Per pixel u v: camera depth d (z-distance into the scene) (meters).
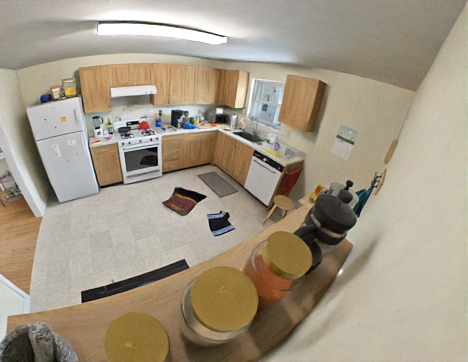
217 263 0.362
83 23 0.846
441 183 0.065
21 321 0.202
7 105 1.554
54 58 1.763
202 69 2.798
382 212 0.270
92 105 2.402
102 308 0.265
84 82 2.153
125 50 2.094
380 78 0.861
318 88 1.566
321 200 0.260
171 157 3.251
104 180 2.898
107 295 0.562
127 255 1.900
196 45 1.829
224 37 1.293
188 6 0.726
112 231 2.198
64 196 2.550
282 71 2.154
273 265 0.184
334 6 0.344
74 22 0.789
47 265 1.639
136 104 2.972
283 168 2.121
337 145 1.717
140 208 2.610
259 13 0.676
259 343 0.208
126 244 2.035
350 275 0.204
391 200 0.243
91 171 2.554
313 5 0.408
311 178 2.223
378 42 0.403
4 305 0.855
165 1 0.665
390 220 0.181
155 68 2.477
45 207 2.495
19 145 1.895
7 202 2.512
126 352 0.131
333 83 1.502
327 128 1.797
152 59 2.612
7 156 1.642
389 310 0.054
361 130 1.351
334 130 1.707
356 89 1.248
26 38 0.787
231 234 2.196
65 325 0.222
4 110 1.487
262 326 0.234
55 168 2.250
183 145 3.209
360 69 0.936
